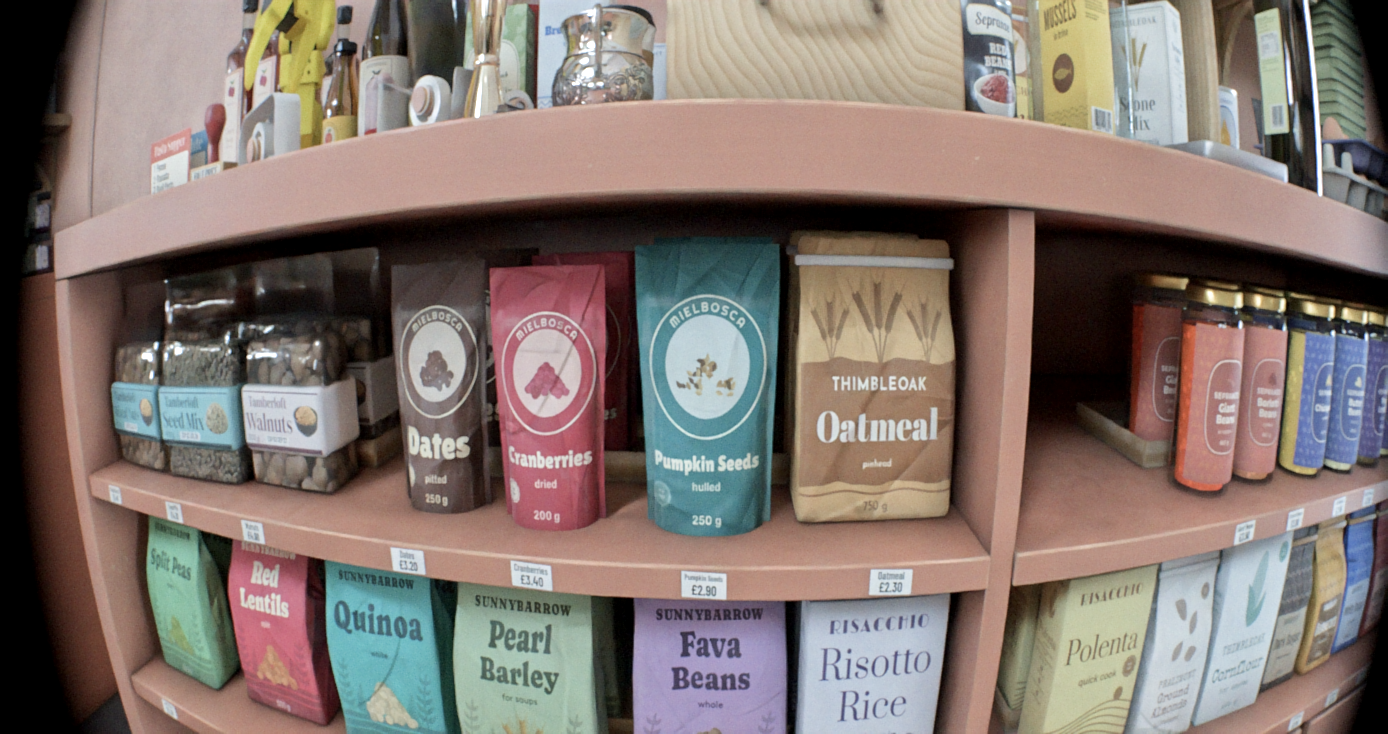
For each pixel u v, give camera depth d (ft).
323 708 1.749
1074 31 1.250
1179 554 1.320
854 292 1.547
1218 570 1.564
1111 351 3.124
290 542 1.424
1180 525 1.340
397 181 1.261
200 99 3.195
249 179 1.273
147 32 3.130
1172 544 1.317
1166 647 1.520
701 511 1.504
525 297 1.528
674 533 1.522
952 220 1.645
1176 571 1.531
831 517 1.551
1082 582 1.514
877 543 1.445
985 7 1.518
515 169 1.249
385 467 1.881
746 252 1.507
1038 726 1.610
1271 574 1.475
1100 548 1.326
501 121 1.237
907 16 1.295
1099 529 1.396
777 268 1.517
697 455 1.504
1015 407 1.305
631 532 1.525
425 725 1.701
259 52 1.445
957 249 1.611
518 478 1.530
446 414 1.580
